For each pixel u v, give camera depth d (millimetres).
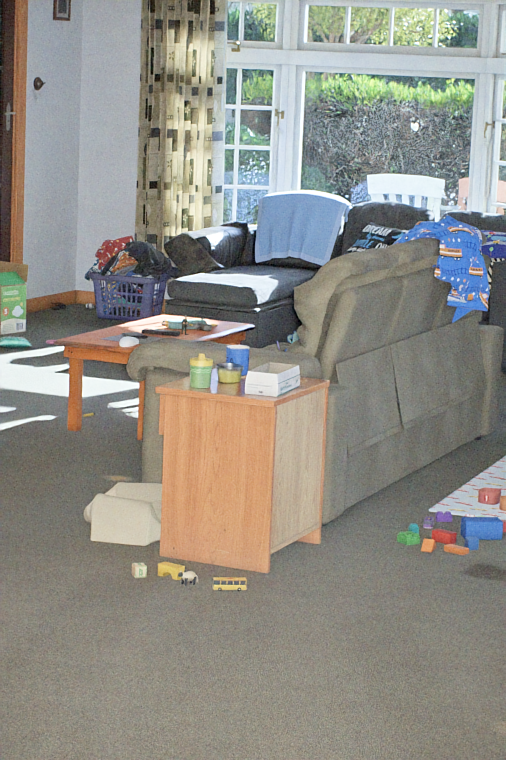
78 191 12369
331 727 4759
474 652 5415
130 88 12104
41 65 11772
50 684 4992
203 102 11756
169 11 11707
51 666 5137
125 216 12250
